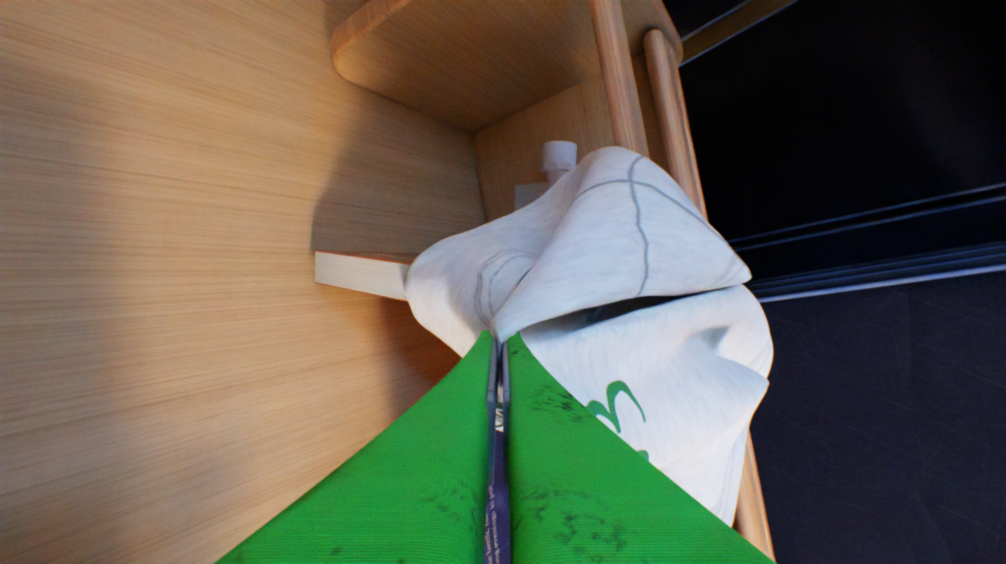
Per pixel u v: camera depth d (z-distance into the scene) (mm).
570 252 138
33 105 177
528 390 79
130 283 193
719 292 187
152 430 190
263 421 229
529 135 397
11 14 176
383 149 333
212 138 232
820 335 483
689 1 701
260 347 234
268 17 272
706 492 201
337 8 320
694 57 834
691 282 165
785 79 748
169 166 213
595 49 323
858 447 465
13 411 159
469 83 340
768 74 762
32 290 168
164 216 208
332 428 260
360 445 274
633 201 156
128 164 200
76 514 167
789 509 506
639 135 222
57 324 172
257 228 243
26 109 175
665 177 178
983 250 522
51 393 167
